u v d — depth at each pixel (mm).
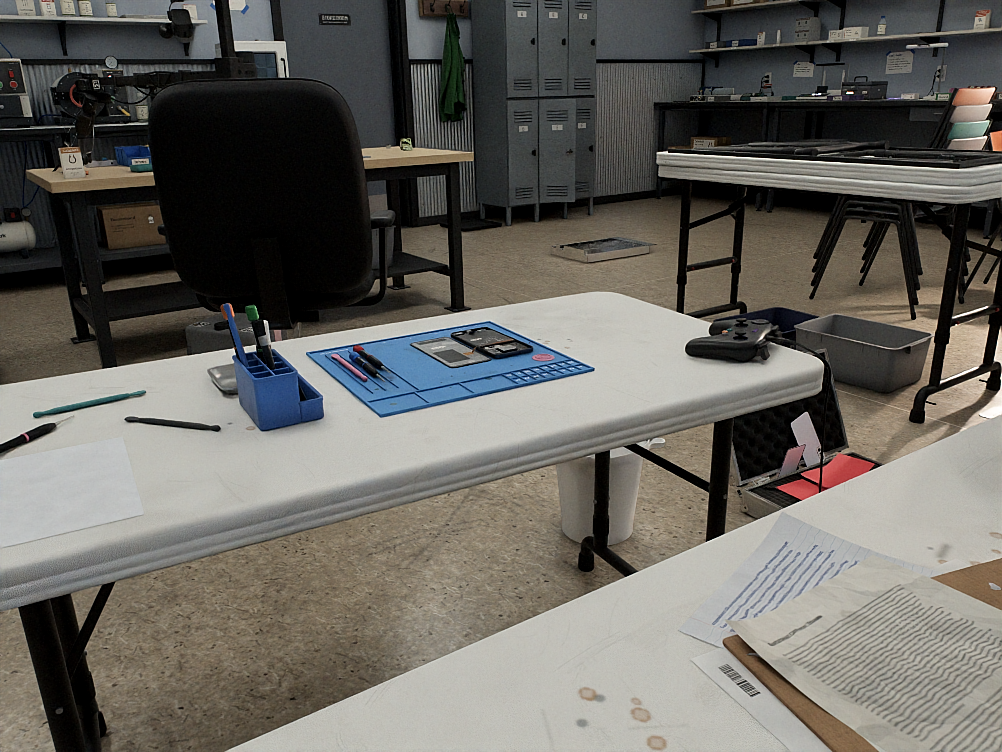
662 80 7772
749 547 757
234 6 5483
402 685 592
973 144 3593
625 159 7768
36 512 854
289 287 2238
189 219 2113
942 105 5573
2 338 3792
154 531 816
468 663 613
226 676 1534
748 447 2108
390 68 6335
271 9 5611
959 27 6045
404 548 1952
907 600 666
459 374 1236
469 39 6534
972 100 3507
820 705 555
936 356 2572
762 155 2858
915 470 899
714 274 4721
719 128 8031
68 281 3618
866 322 3115
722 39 7785
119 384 1237
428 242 5970
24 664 1581
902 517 803
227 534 851
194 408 1133
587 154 6836
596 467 1710
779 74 7360
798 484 2088
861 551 743
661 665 605
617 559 1723
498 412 1092
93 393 1202
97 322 3146
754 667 595
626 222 6641
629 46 7466
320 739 544
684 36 7809
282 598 1769
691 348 1289
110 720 1432
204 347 3294
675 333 1423
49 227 5192
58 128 4501
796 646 615
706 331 1430
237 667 1558
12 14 4811
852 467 2163
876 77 6636
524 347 1345
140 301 3485
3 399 1186
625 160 7771
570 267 5005
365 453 977
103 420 1099
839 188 2595
